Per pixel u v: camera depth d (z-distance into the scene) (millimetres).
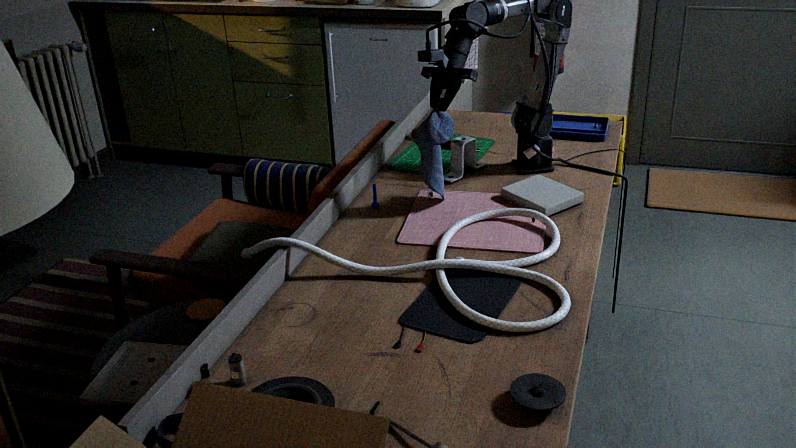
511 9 1755
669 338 2637
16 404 2458
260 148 3981
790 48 3518
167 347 1810
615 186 3757
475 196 1853
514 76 3981
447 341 1338
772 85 3613
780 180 3702
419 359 1296
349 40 3554
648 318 2748
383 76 3581
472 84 4072
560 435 1121
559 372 1250
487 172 1990
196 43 3820
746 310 2767
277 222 2580
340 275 1554
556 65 1891
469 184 1927
